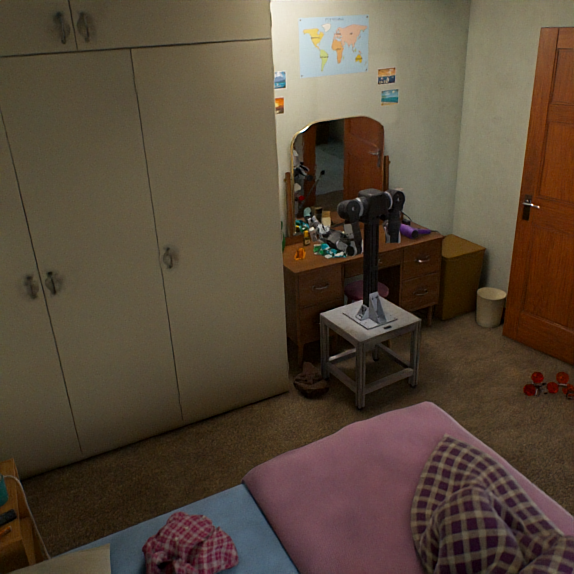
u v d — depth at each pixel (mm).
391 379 3428
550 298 3693
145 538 1967
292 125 3654
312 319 3678
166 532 1863
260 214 3050
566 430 3145
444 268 4141
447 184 4402
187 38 2577
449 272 4147
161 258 2887
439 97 4087
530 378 3598
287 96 3571
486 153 4098
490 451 2219
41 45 2335
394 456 2196
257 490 2116
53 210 2577
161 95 2613
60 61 2385
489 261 4305
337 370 3533
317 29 3505
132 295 2886
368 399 3481
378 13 3650
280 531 1947
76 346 2848
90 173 2593
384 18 3681
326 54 3588
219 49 2657
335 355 3689
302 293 3571
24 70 2339
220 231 2980
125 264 2814
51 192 2547
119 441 3148
